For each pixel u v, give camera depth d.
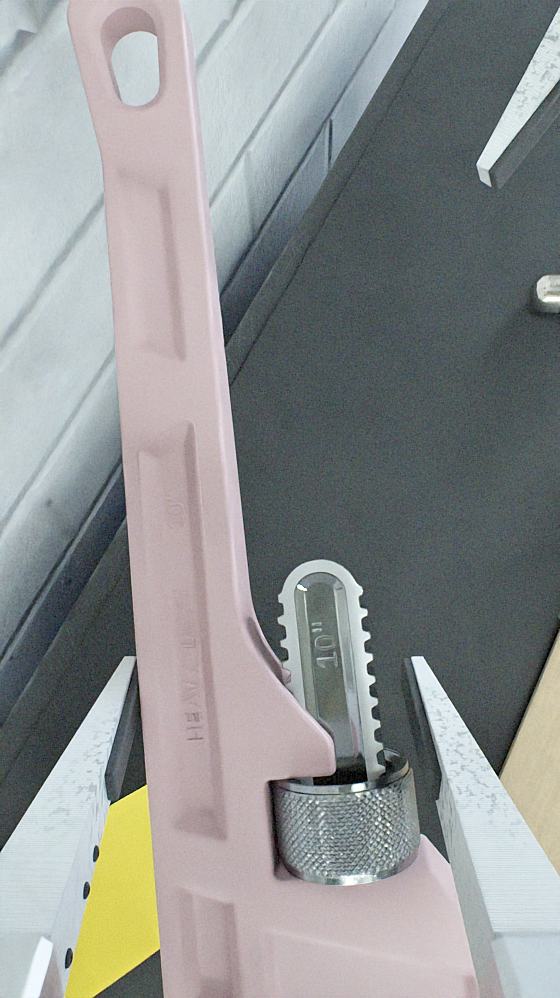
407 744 0.283
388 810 0.133
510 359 0.338
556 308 0.335
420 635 0.297
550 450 0.322
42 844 0.109
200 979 0.139
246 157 0.399
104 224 0.298
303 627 0.145
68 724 0.291
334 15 0.430
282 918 0.136
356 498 0.318
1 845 0.277
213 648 0.142
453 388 0.335
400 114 0.392
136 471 0.148
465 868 0.110
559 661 0.287
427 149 0.383
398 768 0.142
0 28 0.208
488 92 0.395
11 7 0.208
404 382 0.337
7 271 0.254
